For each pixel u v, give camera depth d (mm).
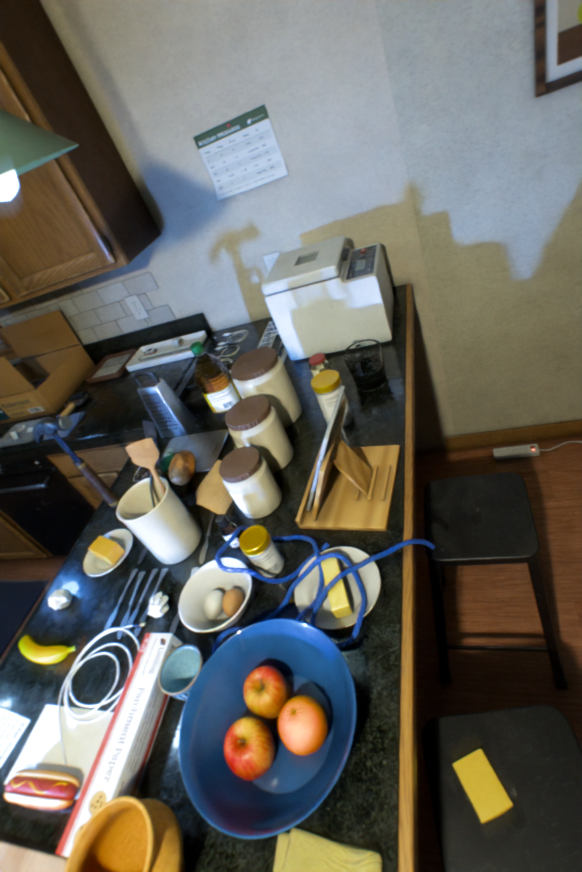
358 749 652
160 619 949
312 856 575
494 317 1769
